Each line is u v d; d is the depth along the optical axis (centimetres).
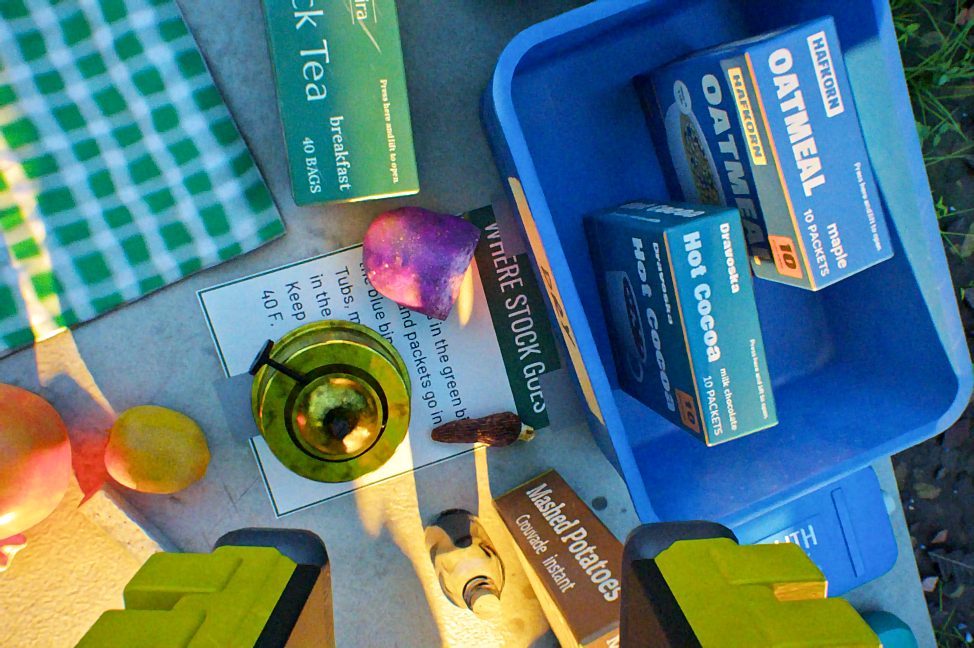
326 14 45.6
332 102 46.5
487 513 60.7
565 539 51.7
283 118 46.2
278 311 55.1
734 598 9.6
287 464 53.0
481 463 59.9
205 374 55.0
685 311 46.8
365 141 47.2
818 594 9.9
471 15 54.5
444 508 60.0
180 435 51.6
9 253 51.0
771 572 9.9
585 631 43.4
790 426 57.9
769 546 10.4
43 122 50.1
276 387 52.0
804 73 44.2
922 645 70.3
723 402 48.3
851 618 9.1
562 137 56.5
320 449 52.2
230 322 54.6
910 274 53.6
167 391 54.7
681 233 46.0
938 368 54.7
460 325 57.7
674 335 48.3
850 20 49.8
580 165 57.1
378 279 52.3
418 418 58.3
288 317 55.3
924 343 55.0
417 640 61.3
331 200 47.4
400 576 60.2
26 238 51.0
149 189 51.3
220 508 56.7
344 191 47.4
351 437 51.8
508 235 57.3
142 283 52.8
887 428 54.4
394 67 46.8
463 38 54.6
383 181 47.7
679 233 46.0
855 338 60.9
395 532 59.5
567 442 61.0
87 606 56.1
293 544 10.7
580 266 58.3
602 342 59.6
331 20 45.7
